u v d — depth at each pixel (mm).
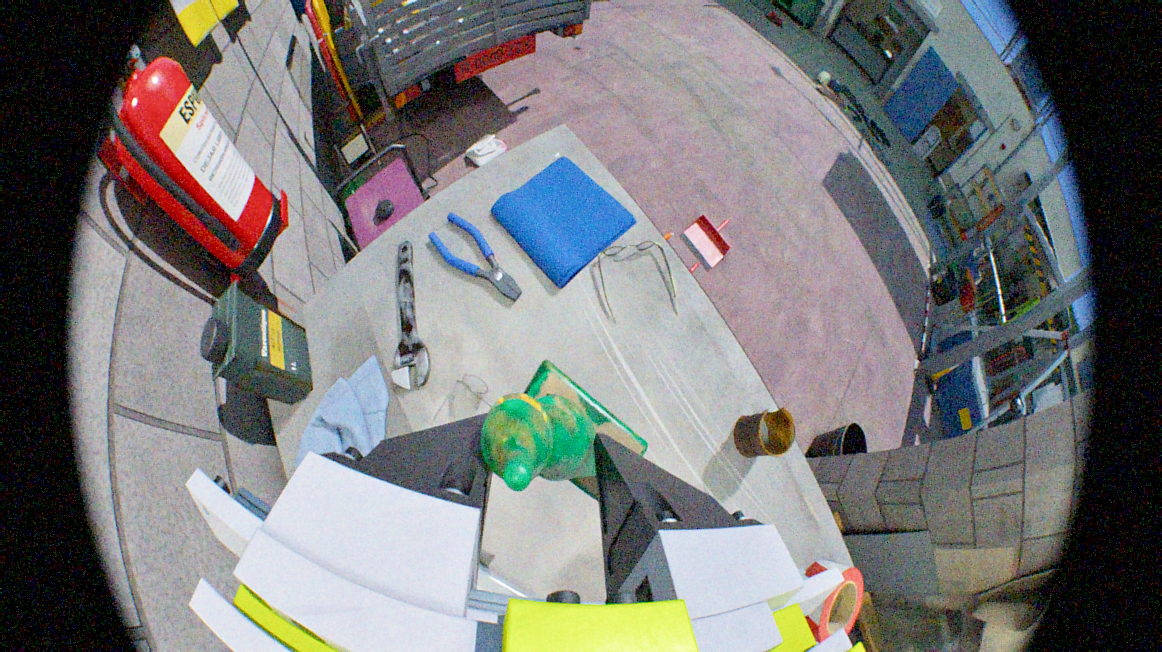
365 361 359
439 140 1610
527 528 330
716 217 1636
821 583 62
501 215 425
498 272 400
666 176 1678
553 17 1271
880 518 663
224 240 220
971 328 1255
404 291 379
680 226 1581
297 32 1020
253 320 230
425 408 354
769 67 2523
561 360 389
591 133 1718
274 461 298
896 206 2235
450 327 385
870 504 701
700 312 429
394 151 1567
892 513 604
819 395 1404
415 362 356
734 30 2747
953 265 2155
